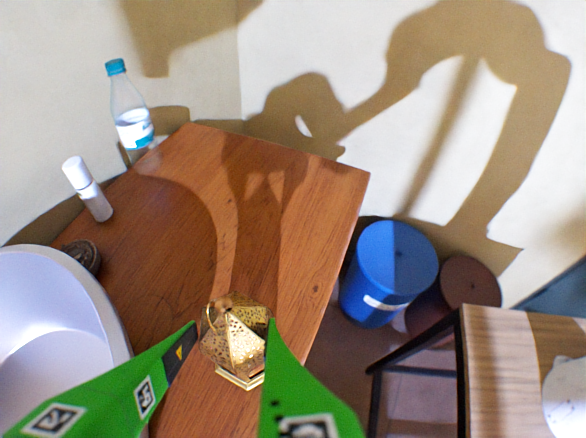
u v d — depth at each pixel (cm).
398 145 76.6
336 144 85.3
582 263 73.9
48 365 23.4
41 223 35.1
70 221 41.0
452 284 83.0
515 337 39.6
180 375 26.1
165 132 58.8
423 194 85.2
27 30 22.8
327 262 37.6
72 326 26.7
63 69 30.2
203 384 25.8
